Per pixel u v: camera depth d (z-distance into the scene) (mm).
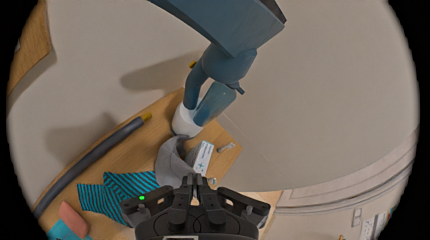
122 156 236
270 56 263
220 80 156
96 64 116
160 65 248
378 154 115
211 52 137
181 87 421
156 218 59
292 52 224
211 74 151
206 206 76
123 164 228
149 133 298
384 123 94
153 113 330
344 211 379
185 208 71
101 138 227
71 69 81
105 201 151
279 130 351
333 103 208
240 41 98
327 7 113
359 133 171
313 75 217
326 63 183
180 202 78
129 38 135
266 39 163
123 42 131
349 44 121
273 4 84
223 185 875
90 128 179
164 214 65
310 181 352
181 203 76
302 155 333
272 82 294
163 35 184
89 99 141
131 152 252
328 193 702
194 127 262
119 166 221
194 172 153
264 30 118
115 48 127
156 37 176
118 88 191
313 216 646
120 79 180
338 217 389
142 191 209
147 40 166
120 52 140
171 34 196
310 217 665
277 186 492
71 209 79
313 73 215
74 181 132
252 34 103
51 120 74
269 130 375
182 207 72
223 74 144
